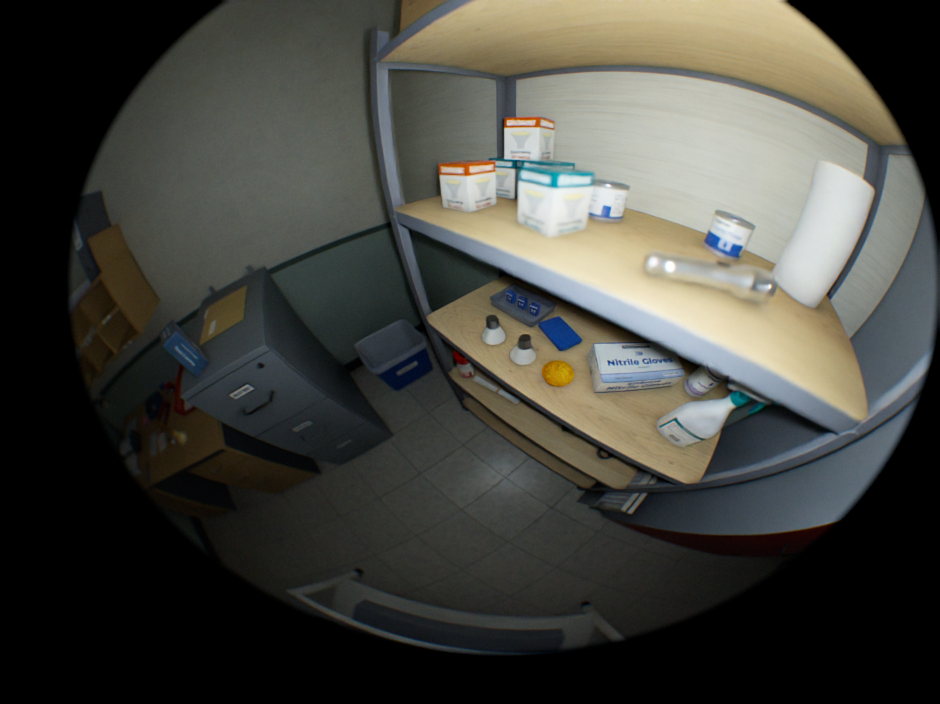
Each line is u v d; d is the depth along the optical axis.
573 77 0.350
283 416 0.493
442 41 0.202
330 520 0.488
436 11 0.110
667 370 0.441
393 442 1.022
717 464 0.356
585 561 0.391
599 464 0.583
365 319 1.352
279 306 0.724
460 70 0.352
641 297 0.201
